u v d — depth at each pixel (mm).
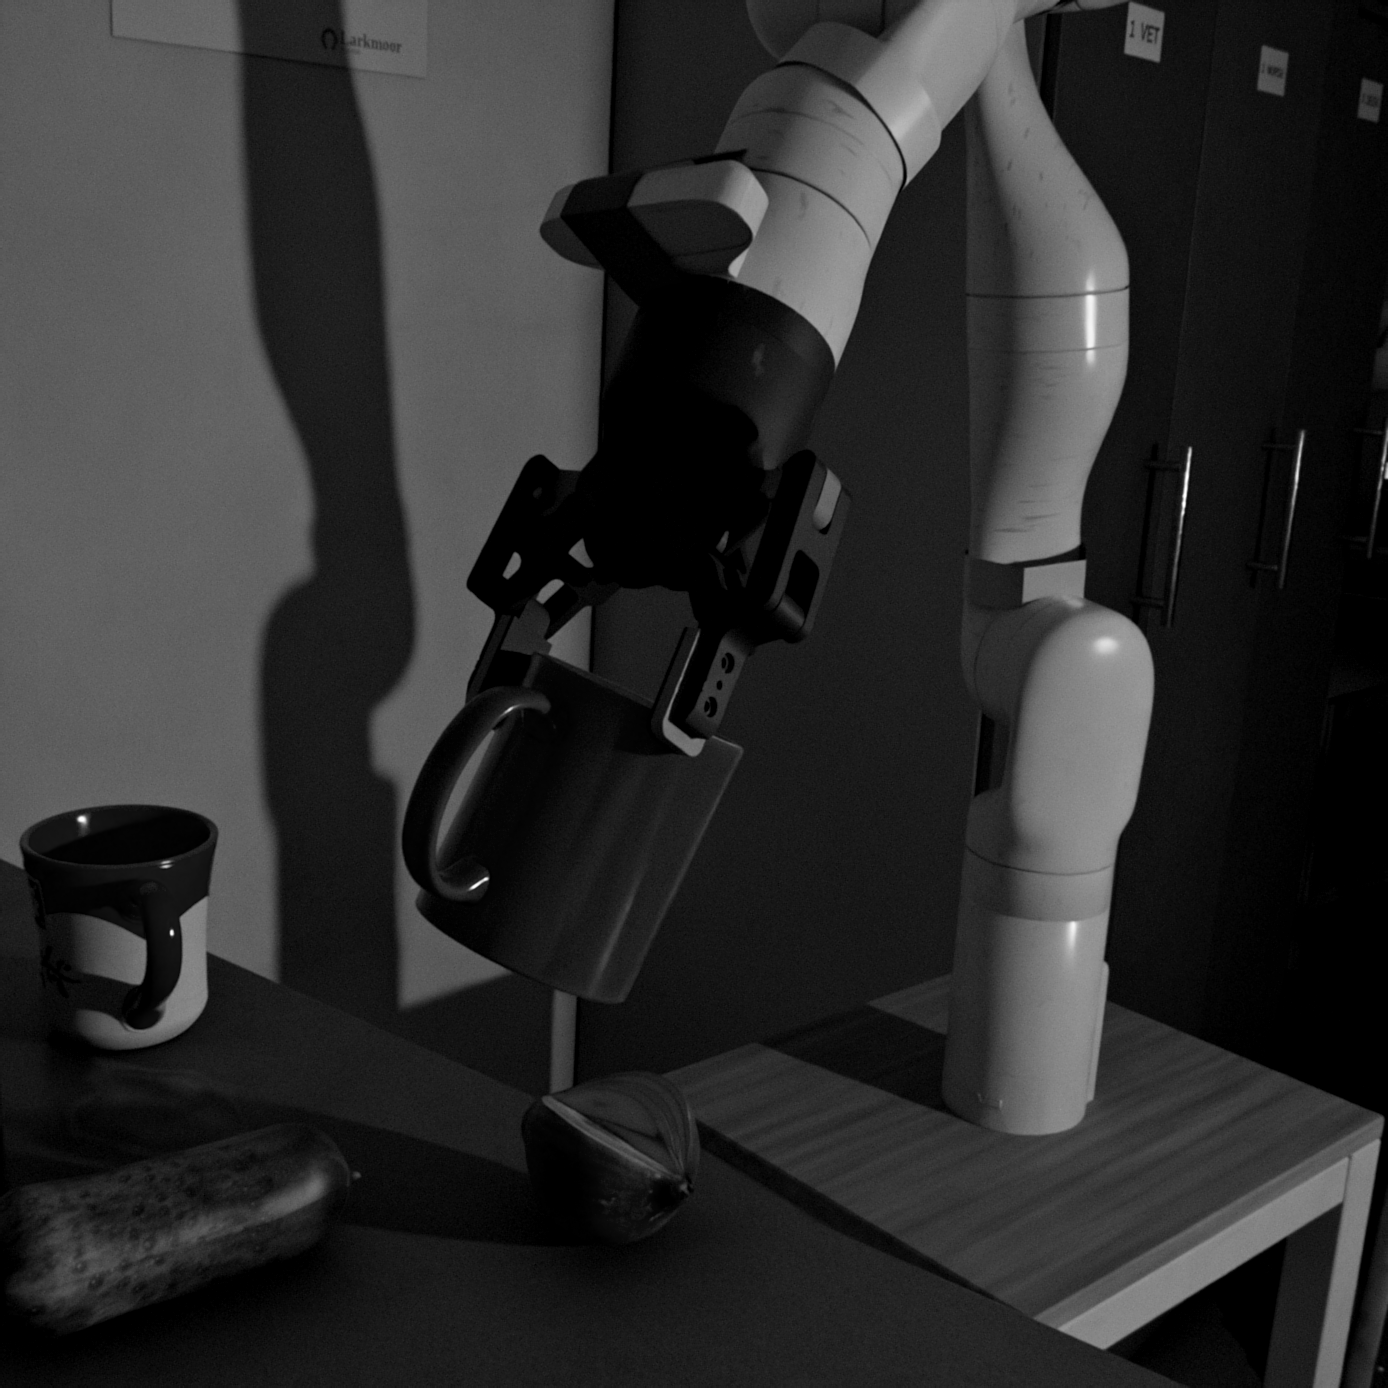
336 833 1528
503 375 1581
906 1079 1154
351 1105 811
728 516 594
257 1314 653
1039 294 967
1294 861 2227
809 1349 649
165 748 1367
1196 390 1687
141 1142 769
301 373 1401
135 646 1327
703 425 611
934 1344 656
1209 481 1757
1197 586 1786
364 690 1521
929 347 1459
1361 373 2069
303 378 1404
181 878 835
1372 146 1952
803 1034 1211
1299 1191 1080
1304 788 2201
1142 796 1777
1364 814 3497
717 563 580
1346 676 3313
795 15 681
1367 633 3684
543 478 655
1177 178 1563
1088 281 966
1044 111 984
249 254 1340
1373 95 1922
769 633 570
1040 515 1049
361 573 1493
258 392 1372
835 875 1608
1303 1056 2987
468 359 1543
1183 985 1985
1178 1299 1005
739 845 1672
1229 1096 1152
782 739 1620
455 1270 687
